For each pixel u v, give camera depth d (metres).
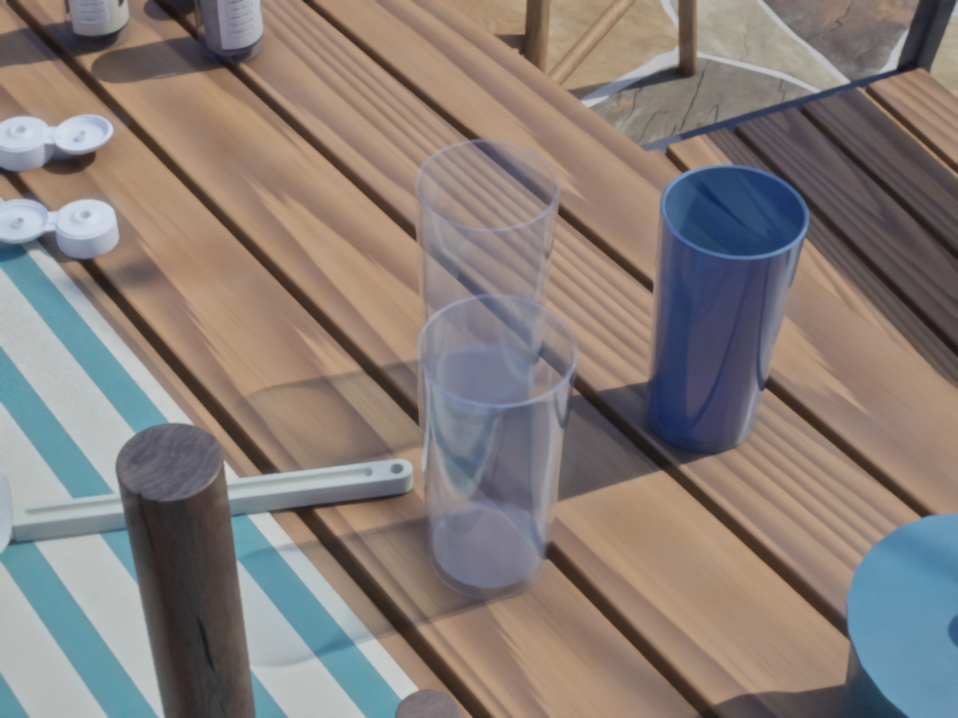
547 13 1.938
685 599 0.861
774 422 0.952
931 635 0.713
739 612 0.855
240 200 1.083
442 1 1.255
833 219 1.553
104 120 1.110
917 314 1.474
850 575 0.874
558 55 2.504
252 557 0.872
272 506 0.893
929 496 0.914
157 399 0.952
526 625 0.847
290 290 1.037
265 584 0.860
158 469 0.493
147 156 1.114
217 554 0.512
